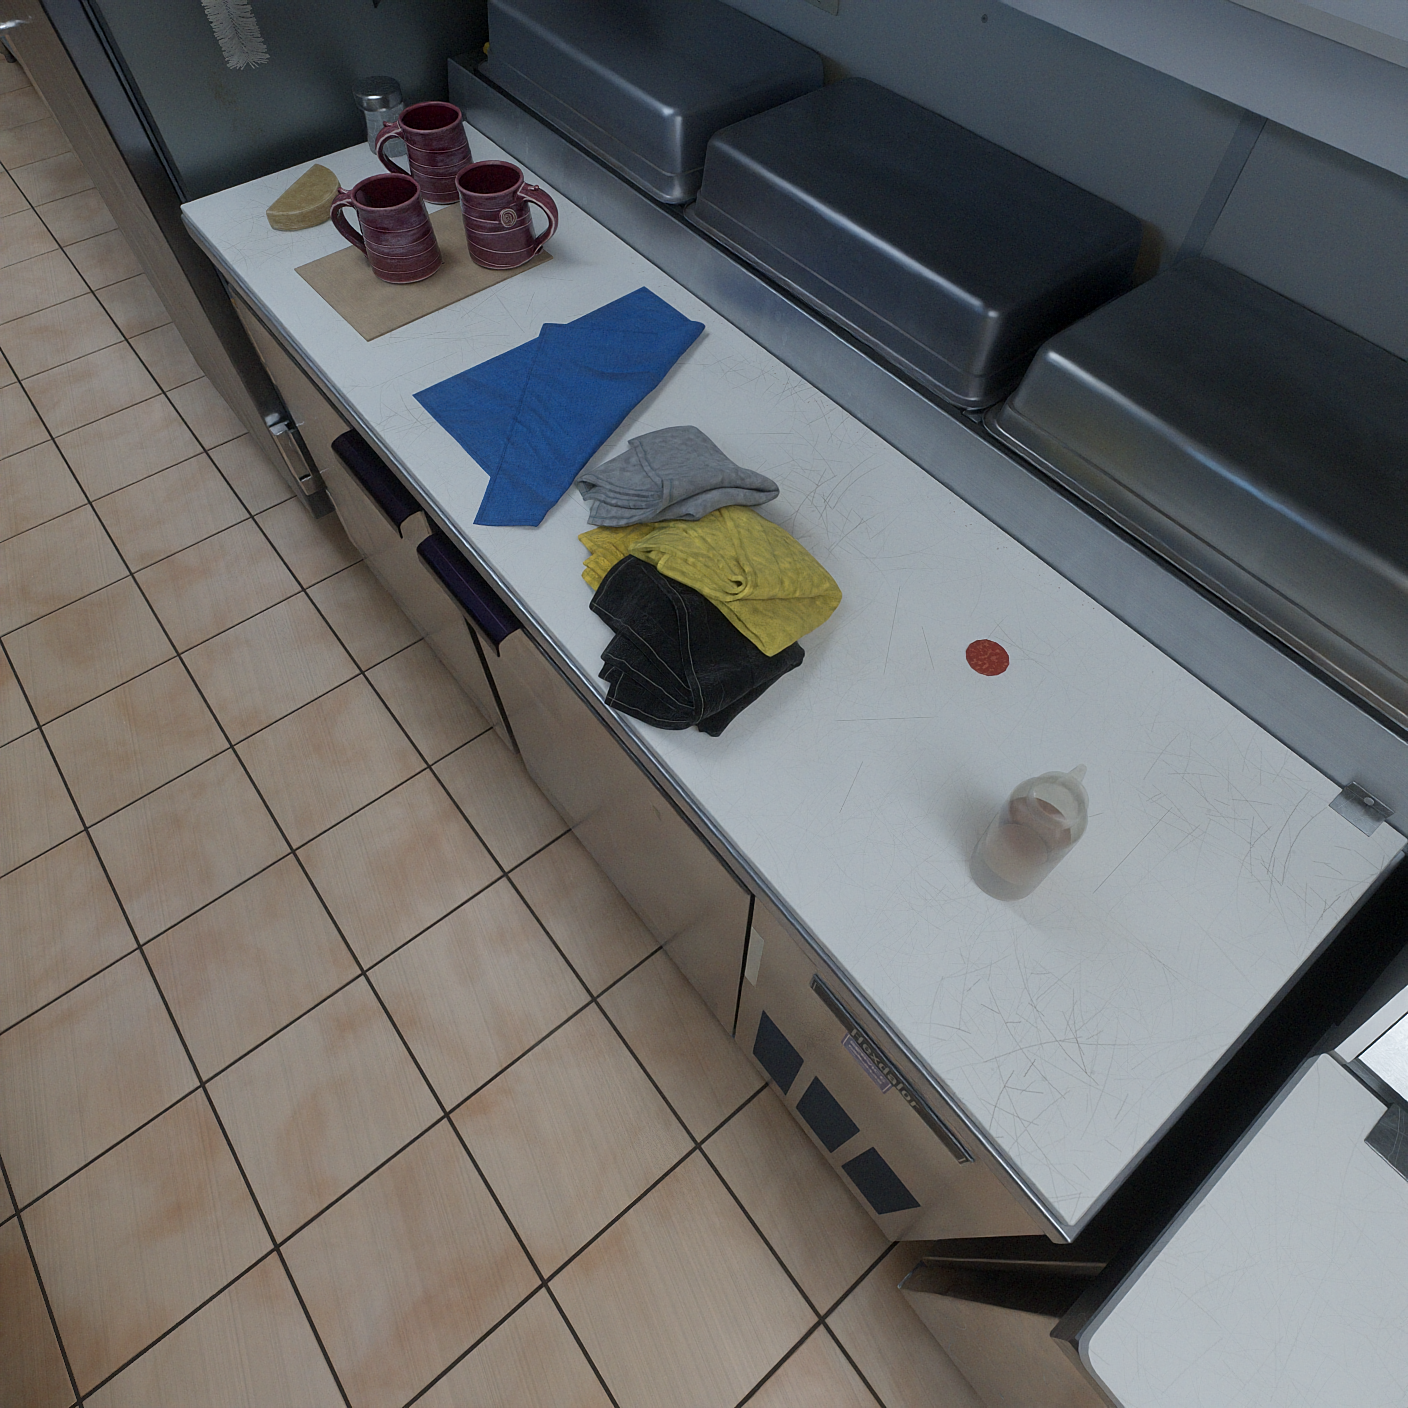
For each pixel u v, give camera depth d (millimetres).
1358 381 834
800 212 1021
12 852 1735
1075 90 1015
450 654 1651
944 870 764
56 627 2032
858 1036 805
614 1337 1324
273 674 1965
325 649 2003
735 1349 1317
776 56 1194
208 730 1887
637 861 1250
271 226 1287
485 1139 1467
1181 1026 695
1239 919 742
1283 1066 723
